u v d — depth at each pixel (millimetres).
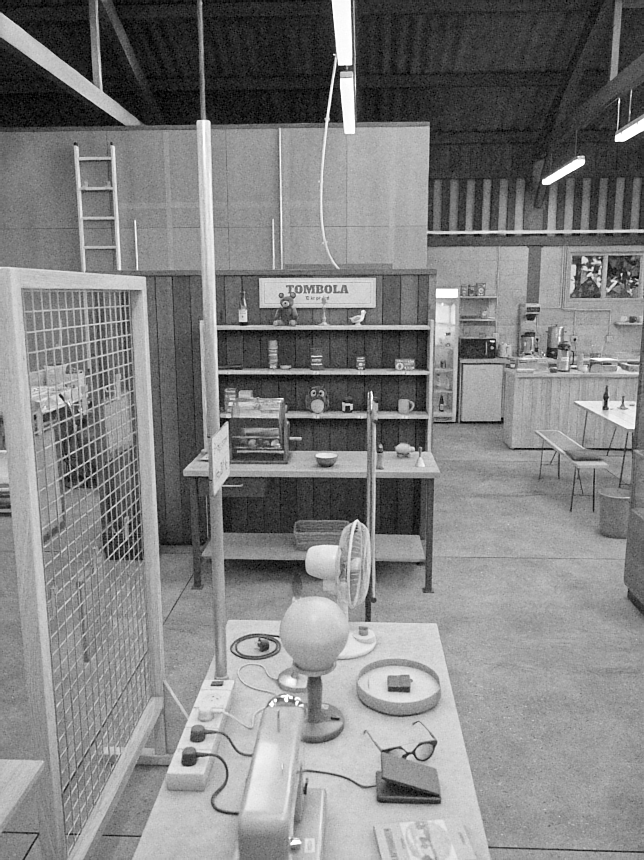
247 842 1124
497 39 8259
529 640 3841
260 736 1334
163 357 5045
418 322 4921
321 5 7674
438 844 1402
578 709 3205
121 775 2325
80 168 7496
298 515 5213
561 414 8351
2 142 7483
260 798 1169
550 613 4162
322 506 5191
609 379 8252
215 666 1975
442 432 9533
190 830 1465
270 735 1335
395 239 7482
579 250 10201
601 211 10137
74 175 7511
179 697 3311
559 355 8432
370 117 9691
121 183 7504
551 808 2592
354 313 4928
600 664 3591
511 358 9949
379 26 8090
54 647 3782
